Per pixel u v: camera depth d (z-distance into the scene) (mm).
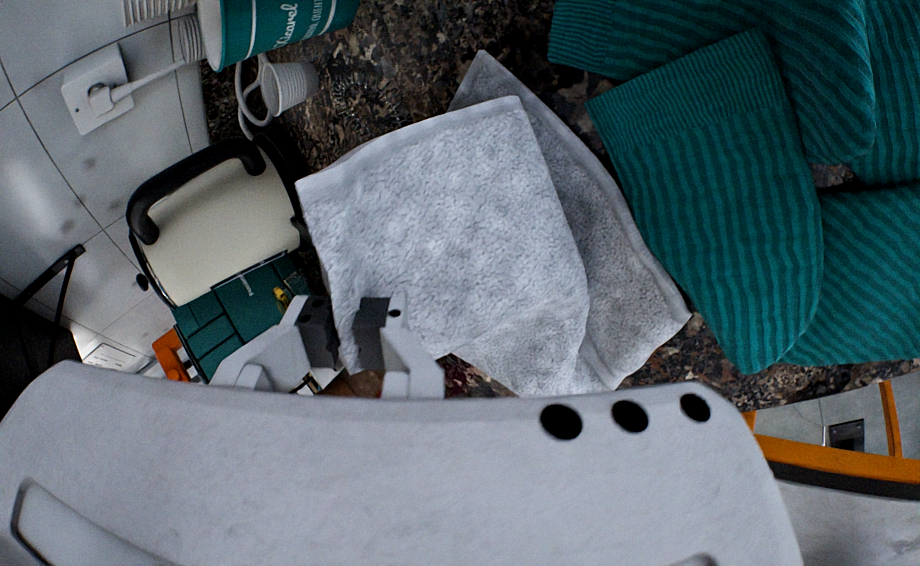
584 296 161
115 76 155
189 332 411
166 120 290
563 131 133
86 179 231
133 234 228
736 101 75
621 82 107
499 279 132
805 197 70
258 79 291
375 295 110
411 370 76
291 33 144
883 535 67
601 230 147
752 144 79
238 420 50
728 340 116
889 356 63
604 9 88
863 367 78
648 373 178
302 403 57
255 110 363
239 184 294
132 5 87
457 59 148
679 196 109
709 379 149
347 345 95
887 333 62
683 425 56
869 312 67
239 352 74
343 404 58
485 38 131
